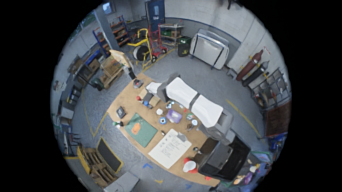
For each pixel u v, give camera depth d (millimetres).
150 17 1561
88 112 1292
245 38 612
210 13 653
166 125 549
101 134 1117
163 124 552
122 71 1752
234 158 336
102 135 1111
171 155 458
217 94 1497
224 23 705
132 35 2367
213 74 1722
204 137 509
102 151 948
